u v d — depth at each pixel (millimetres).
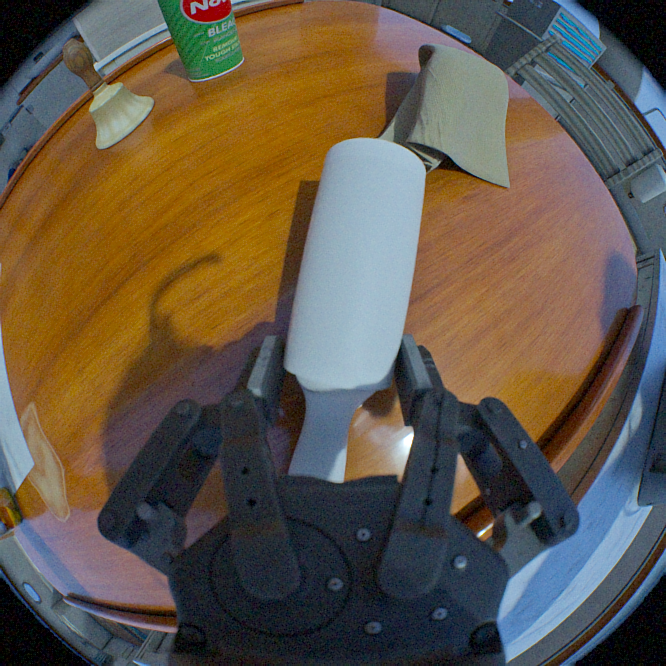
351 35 185
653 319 137
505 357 151
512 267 157
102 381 141
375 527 51
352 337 97
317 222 104
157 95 168
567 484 144
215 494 137
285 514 54
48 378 138
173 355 145
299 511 55
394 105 168
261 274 151
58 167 158
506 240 159
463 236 157
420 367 99
